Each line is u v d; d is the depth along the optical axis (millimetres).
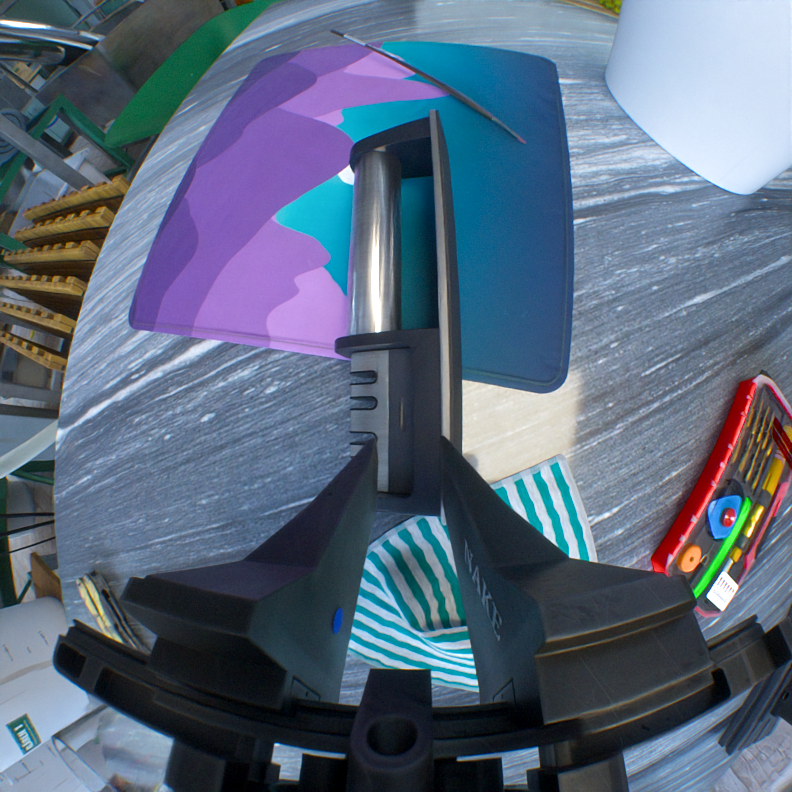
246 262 221
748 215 184
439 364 148
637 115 194
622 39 147
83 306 245
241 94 253
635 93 177
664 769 130
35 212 463
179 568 205
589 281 196
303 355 211
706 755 121
